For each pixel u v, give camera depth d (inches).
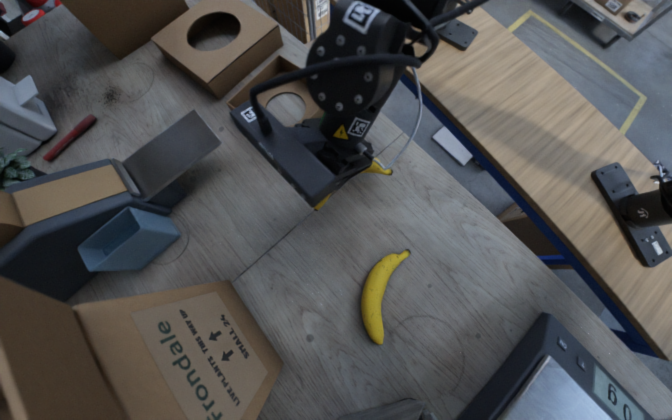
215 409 7.06
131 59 19.64
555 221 14.63
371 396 12.91
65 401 3.27
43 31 20.89
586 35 68.93
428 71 17.85
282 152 7.51
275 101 18.37
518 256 15.17
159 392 5.89
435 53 18.38
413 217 15.87
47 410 2.80
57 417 2.90
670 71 65.82
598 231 14.45
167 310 8.26
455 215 15.93
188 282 14.56
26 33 20.88
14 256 9.34
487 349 13.61
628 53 67.34
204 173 16.64
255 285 14.58
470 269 14.94
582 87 62.87
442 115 17.74
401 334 13.86
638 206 13.45
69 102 18.39
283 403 12.77
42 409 2.73
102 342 5.46
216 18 20.92
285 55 19.69
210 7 18.71
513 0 72.53
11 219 9.11
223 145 17.27
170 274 14.68
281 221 15.73
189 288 10.38
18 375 2.67
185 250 15.12
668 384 41.87
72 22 21.15
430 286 14.64
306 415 12.61
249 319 13.40
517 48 18.73
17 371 2.69
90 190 11.64
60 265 11.69
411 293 14.52
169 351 7.11
